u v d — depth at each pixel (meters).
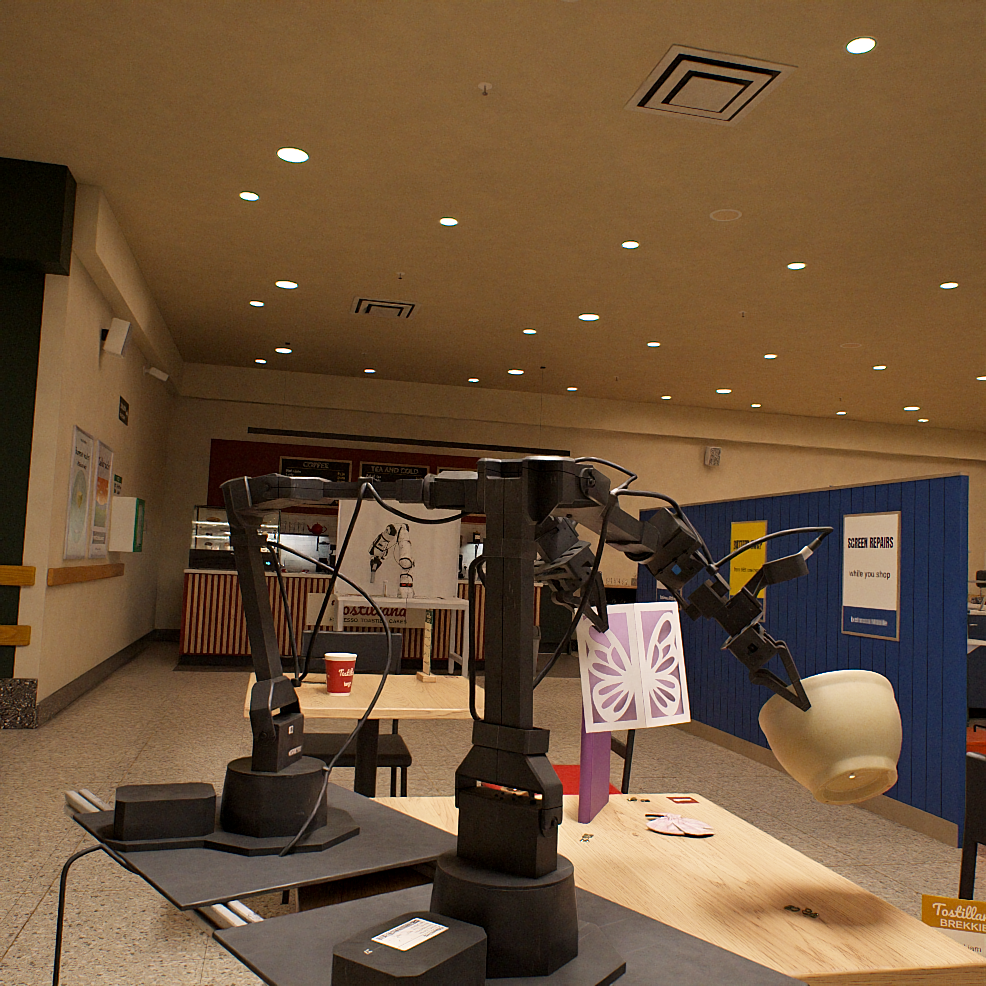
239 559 1.206
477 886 0.789
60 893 1.033
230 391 11.570
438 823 1.386
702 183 5.508
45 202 5.620
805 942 0.997
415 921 0.771
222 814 1.176
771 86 4.364
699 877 1.194
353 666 2.619
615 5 3.803
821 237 6.298
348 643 3.513
